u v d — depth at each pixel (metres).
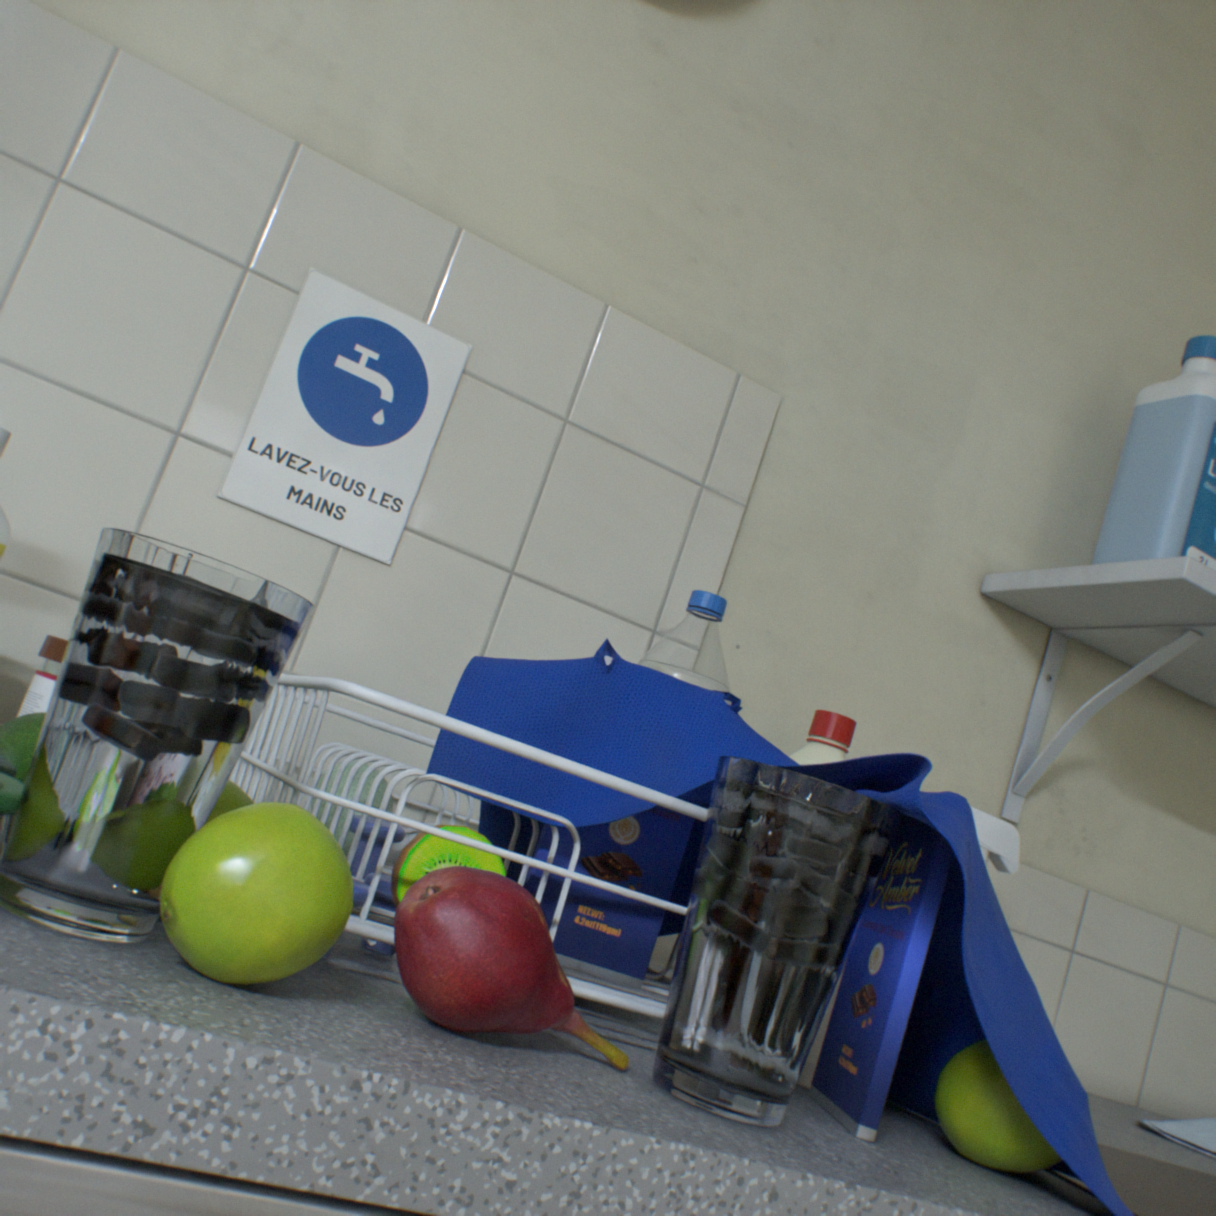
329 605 1.001
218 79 0.982
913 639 1.251
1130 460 1.224
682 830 0.676
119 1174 0.366
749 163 1.185
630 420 1.117
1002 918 0.595
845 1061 0.611
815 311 1.212
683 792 0.599
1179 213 1.425
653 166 1.142
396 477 1.024
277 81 1.001
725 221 1.173
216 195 0.972
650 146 1.141
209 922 0.432
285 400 0.988
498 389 1.066
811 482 1.205
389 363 1.024
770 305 1.191
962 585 1.279
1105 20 1.385
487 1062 0.464
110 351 0.937
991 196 1.309
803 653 1.196
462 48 1.068
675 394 1.137
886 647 1.237
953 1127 0.601
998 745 1.293
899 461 1.250
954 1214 0.485
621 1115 0.450
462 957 0.478
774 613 1.183
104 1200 0.364
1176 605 1.121
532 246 1.090
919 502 1.259
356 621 1.009
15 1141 0.358
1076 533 1.346
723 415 1.158
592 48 1.119
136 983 0.405
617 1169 0.426
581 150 1.112
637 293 1.132
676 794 0.634
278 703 0.669
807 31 1.217
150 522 0.946
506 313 1.071
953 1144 0.612
